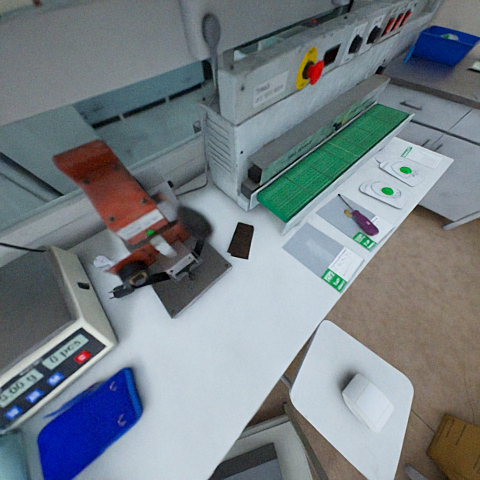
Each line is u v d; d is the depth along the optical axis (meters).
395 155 0.734
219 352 0.410
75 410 0.348
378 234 0.553
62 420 0.341
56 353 0.361
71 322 0.362
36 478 0.326
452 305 1.224
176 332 0.432
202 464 0.332
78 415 0.344
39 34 0.255
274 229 0.574
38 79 0.280
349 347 0.616
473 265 1.356
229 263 0.489
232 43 0.434
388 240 1.471
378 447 0.506
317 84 0.474
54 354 0.360
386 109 0.704
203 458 0.335
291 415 0.866
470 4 1.149
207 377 0.389
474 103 1.016
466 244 1.440
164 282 0.466
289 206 0.484
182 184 0.715
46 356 0.355
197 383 0.385
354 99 0.588
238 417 0.359
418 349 1.106
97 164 0.335
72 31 0.272
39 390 0.352
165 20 0.331
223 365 0.398
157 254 0.391
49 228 0.494
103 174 0.332
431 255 1.400
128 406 0.350
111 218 0.275
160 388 0.383
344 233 0.559
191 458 0.335
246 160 0.476
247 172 0.521
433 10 1.266
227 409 0.365
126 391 0.361
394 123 0.657
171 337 0.427
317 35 0.378
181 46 0.371
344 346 0.618
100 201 0.299
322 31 0.388
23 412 0.345
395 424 0.528
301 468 0.785
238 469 0.734
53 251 0.459
